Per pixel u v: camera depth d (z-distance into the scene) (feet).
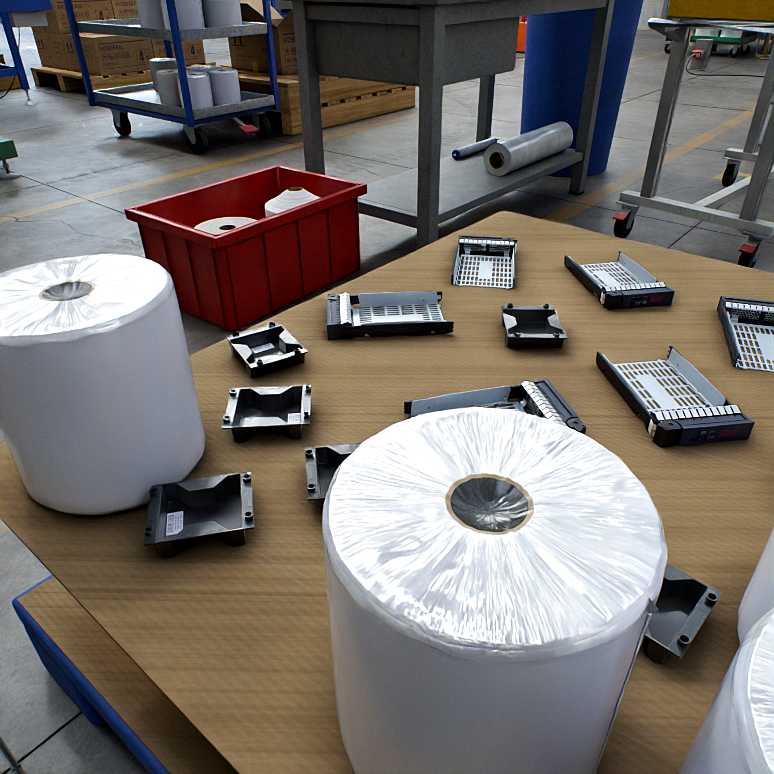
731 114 13.998
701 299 3.528
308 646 1.748
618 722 1.565
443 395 2.621
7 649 3.132
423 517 1.179
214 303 5.786
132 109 11.935
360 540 1.124
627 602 1.014
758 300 3.324
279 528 2.114
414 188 7.521
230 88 11.444
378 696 1.146
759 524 2.114
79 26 11.884
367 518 1.174
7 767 2.669
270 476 2.330
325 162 10.865
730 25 5.601
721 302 3.361
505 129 12.920
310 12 6.426
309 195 6.568
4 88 17.622
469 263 3.981
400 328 3.176
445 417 1.428
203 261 5.597
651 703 1.604
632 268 3.800
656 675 1.667
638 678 1.660
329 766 1.486
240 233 5.442
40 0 15.135
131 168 10.647
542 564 1.088
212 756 2.210
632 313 3.394
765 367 2.931
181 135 12.712
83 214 8.673
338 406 2.704
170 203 6.224
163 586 1.923
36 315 1.878
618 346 3.102
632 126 13.055
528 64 9.579
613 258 4.026
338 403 2.722
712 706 1.019
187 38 10.281
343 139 12.297
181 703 1.617
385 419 2.621
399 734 1.164
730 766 0.875
